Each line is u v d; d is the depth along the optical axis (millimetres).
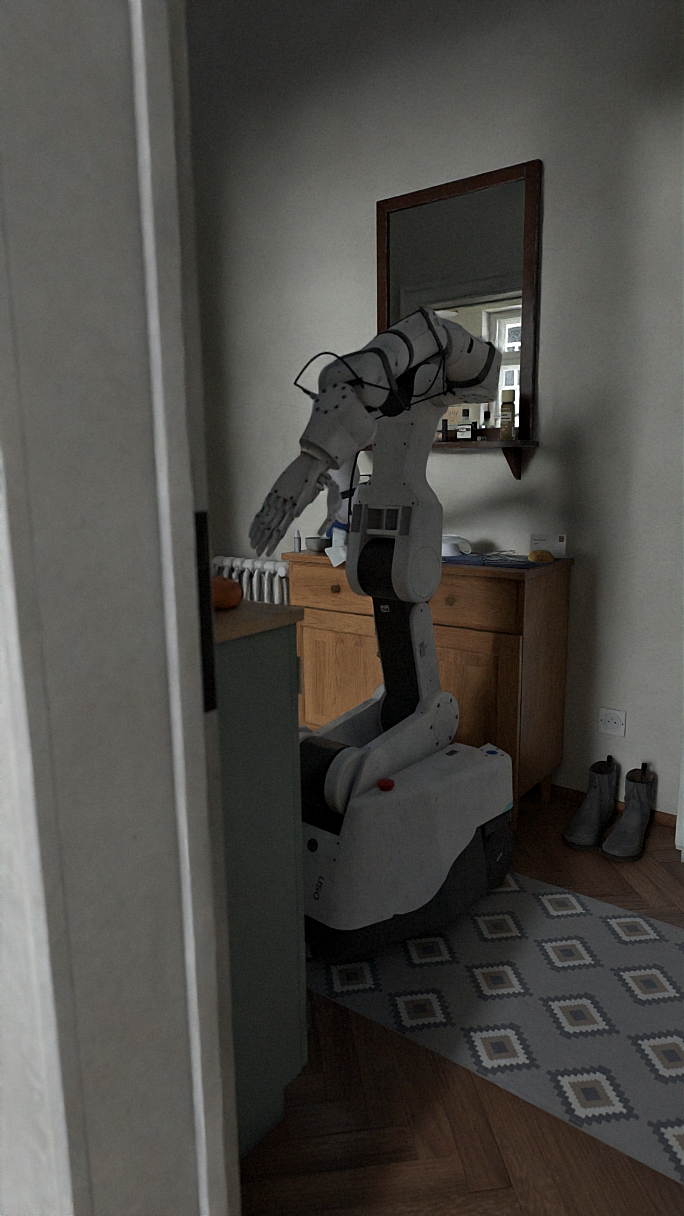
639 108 2125
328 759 1744
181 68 645
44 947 630
